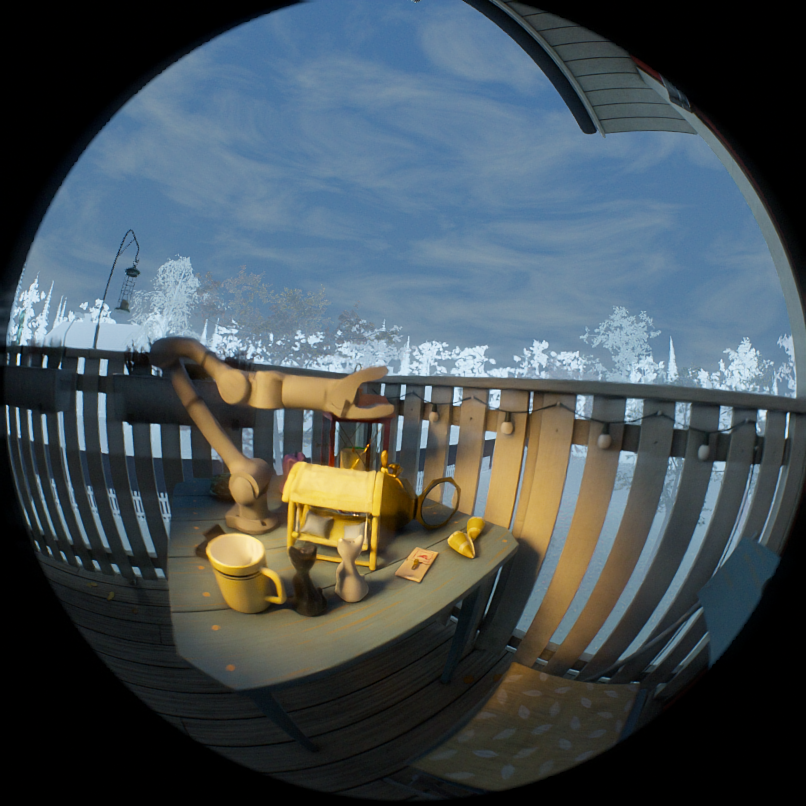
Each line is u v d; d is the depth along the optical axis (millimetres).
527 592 610
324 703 373
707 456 283
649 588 330
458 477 865
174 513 376
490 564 417
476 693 451
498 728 131
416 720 336
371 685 497
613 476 498
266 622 212
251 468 447
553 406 645
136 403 507
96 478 438
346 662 182
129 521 535
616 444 503
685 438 368
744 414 214
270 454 1036
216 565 207
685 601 215
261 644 170
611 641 340
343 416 470
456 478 871
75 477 339
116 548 441
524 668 284
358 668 577
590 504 533
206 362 421
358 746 192
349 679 511
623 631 328
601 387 528
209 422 428
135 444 608
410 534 535
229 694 244
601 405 543
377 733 265
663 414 408
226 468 897
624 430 505
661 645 193
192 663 87
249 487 414
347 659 185
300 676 141
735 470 219
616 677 241
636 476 450
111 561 399
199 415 418
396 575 380
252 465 458
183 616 150
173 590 183
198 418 417
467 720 178
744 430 211
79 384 398
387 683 515
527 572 627
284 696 346
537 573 603
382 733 267
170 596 168
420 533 543
